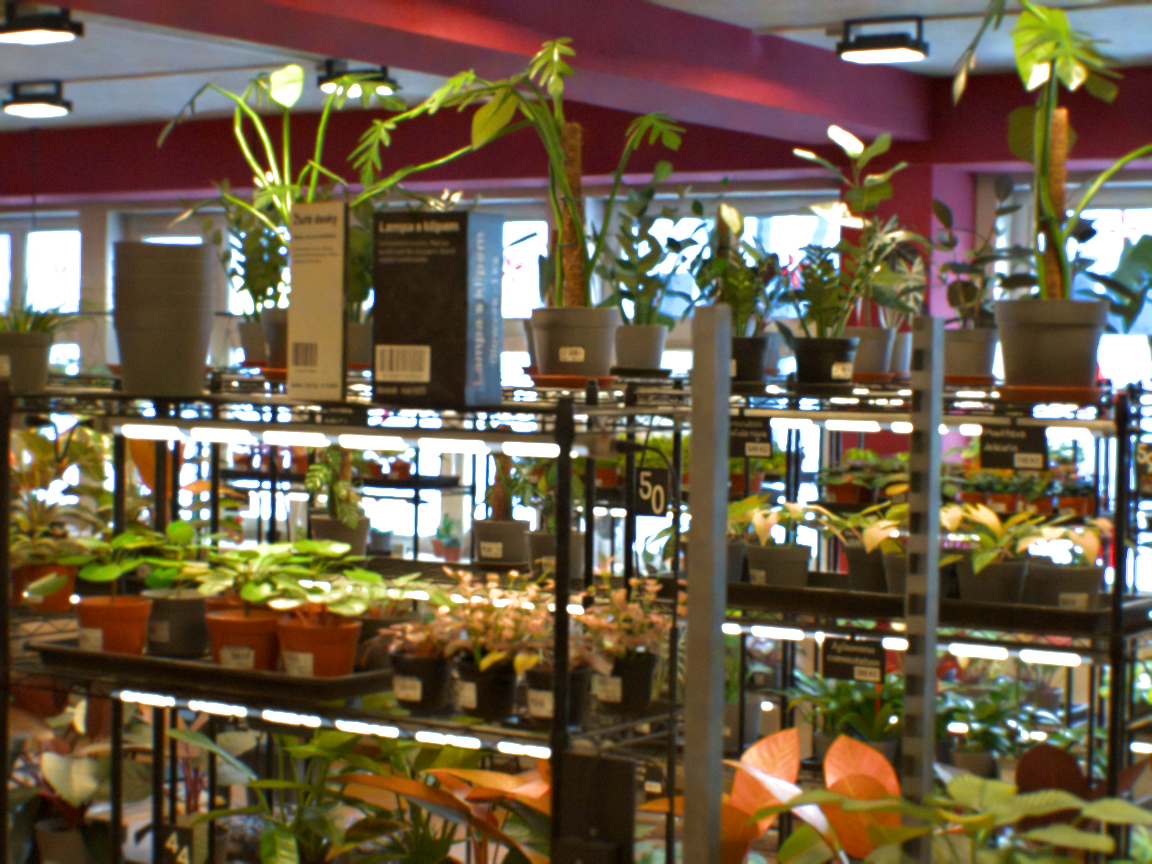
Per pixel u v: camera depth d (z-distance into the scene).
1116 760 3.607
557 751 2.583
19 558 3.329
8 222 11.724
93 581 4.890
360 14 5.521
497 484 4.544
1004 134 8.120
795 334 9.210
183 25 5.627
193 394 3.109
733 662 6.787
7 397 3.074
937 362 2.789
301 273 3.027
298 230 3.030
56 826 5.108
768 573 3.998
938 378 2.793
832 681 6.671
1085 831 3.882
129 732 5.104
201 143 10.248
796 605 3.944
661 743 6.727
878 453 8.419
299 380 3.033
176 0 5.219
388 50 6.044
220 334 10.900
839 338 3.998
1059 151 3.798
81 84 8.955
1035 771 3.725
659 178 8.374
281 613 3.001
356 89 7.991
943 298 8.385
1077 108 7.967
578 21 6.314
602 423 2.736
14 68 8.460
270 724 3.245
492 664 2.700
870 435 8.435
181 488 4.887
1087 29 7.009
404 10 5.664
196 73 8.423
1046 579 3.707
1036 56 3.762
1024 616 3.706
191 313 3.075
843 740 4.217
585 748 2.741
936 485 2.798
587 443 2.731
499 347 2.866
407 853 4.631
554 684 2.587
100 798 4.929
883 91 7.916
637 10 6.567
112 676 3.196
